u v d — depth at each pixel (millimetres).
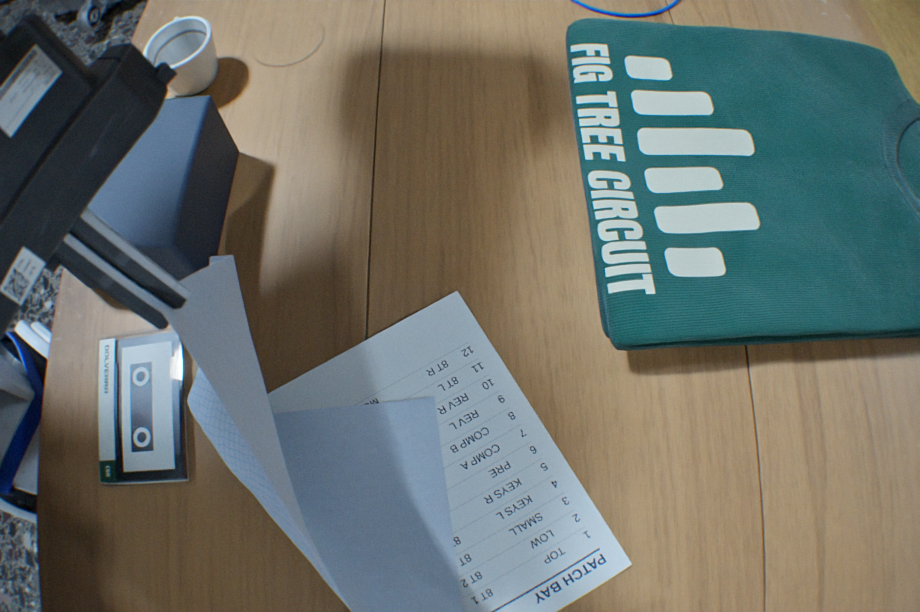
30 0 1742
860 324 388
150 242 381
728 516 386
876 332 387
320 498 395
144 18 558
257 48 530
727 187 433
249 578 380
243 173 483
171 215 387
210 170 433
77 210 181
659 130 452
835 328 387
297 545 349
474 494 395
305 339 435
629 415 411
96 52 1584
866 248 411
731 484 393
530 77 507
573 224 460
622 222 420
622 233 416
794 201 426
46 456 408
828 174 435
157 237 381
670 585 372
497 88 504
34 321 1292
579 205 465
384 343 431
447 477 399
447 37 525
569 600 370
